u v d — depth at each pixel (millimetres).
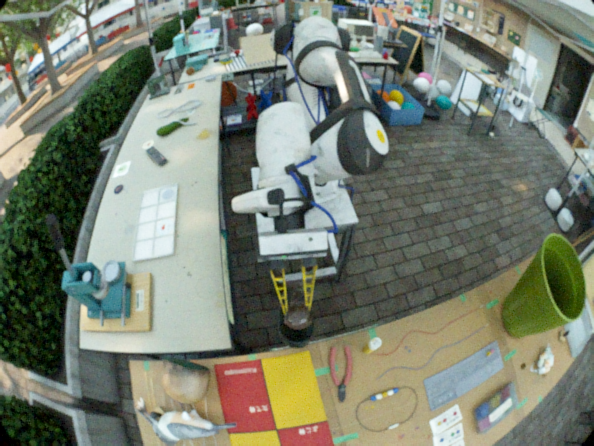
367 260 1604
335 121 415
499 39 3977
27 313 568
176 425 440
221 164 1953
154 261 817
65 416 505
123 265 734
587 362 765
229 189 1975
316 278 1419
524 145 2517
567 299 462
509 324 602
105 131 1724
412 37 2484
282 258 419
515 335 583
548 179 2125
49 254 861
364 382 592
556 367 459
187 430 438
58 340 742
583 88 3201
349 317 1390
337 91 2309
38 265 752
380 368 613
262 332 1345
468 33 4615
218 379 597
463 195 1930
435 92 2545
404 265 1573
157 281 772
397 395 558
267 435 501
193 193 1001
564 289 496
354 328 1350
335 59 438
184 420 458
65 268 985
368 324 1360
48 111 3713
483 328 644
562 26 1729
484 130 2598
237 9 4731
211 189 1012
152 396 539
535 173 2173
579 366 788
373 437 486
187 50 2289
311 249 366
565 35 1793
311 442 488
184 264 814
